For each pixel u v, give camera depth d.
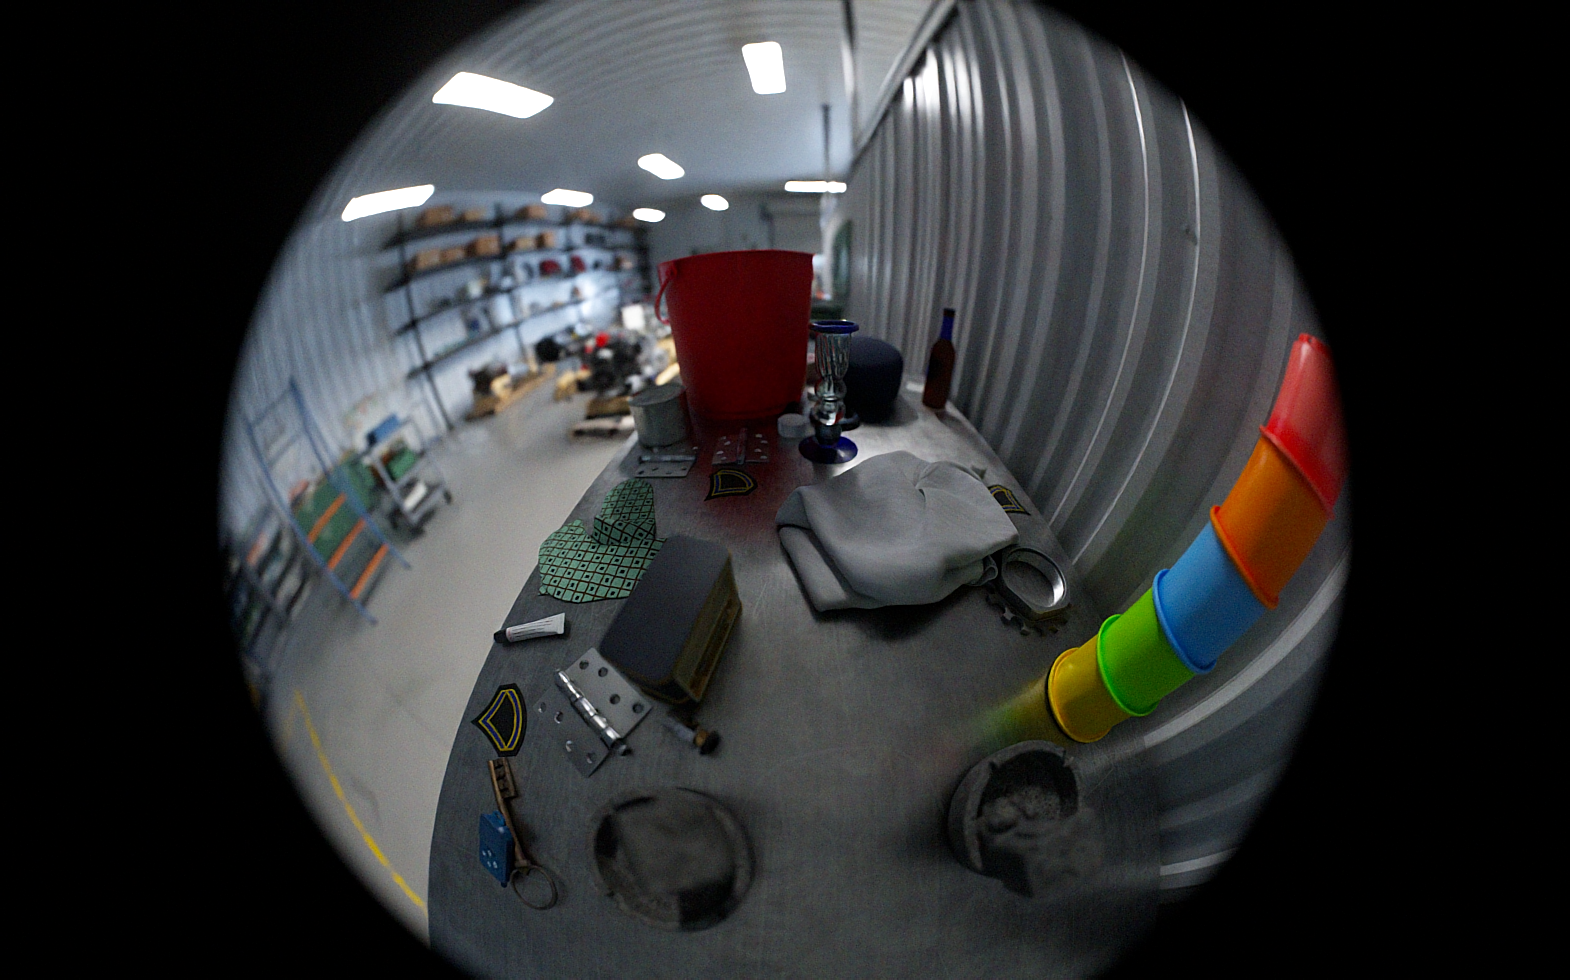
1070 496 0.342
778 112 2.635
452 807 0.091
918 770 0.175
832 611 0.292
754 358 0.518
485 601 1.220
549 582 0.305
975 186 0.396
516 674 0.219
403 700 0.643
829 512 0.338
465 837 0.074
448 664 0.896
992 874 0.080
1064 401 0.340
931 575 0.246
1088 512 0.310
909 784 0.168
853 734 0.204
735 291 0.432
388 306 1.576
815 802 0.164
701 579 0.225
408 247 1.407
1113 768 0.120
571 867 0.098
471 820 0.092
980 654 0.244
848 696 0.229
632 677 0.191
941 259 0.654
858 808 0.158
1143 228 0.105
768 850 0.136
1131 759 0.116
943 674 0.235
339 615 0.760
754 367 0.529
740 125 3.048
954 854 0.112
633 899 0.083
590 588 0.304
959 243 0.550
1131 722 0.145
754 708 0.223
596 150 2.781
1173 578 0.104
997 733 0.185
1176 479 0.164
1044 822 0.072
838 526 0.324
